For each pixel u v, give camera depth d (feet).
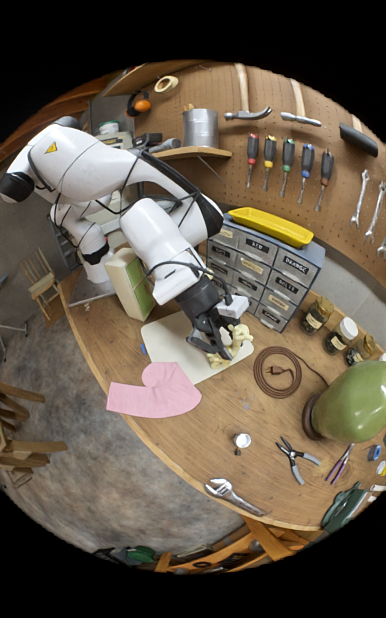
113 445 2.899
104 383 1.208
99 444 2.853
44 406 3.205
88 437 2.922
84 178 0.437
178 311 1.681
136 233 0.730
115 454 2.745
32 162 0.188
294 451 0.770
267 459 0.797
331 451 0.681
